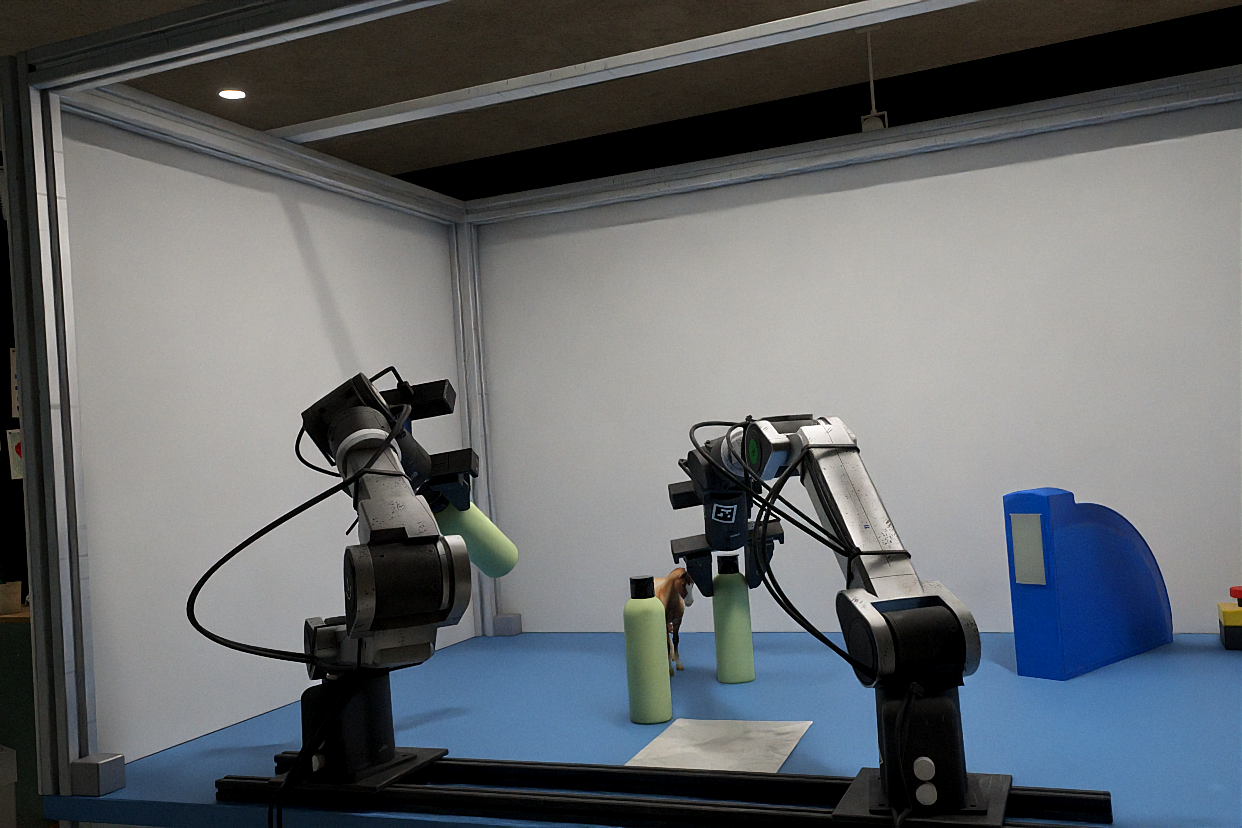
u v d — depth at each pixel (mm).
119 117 1352
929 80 4594
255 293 1594
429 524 913
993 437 1758
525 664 1763
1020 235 1742
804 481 1078
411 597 882
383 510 921
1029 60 4440
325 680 1137
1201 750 1092
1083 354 1709
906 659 905
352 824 1073
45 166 1253
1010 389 1749
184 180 1485
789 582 1884
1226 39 4168
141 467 1382
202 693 1447
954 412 1781
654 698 1329
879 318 1825
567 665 1730
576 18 3786
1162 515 1669
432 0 1069
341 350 1766
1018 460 1745
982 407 1765
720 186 1928
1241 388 1629
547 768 1107
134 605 1357
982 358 1764
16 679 3982
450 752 1269
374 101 4502
